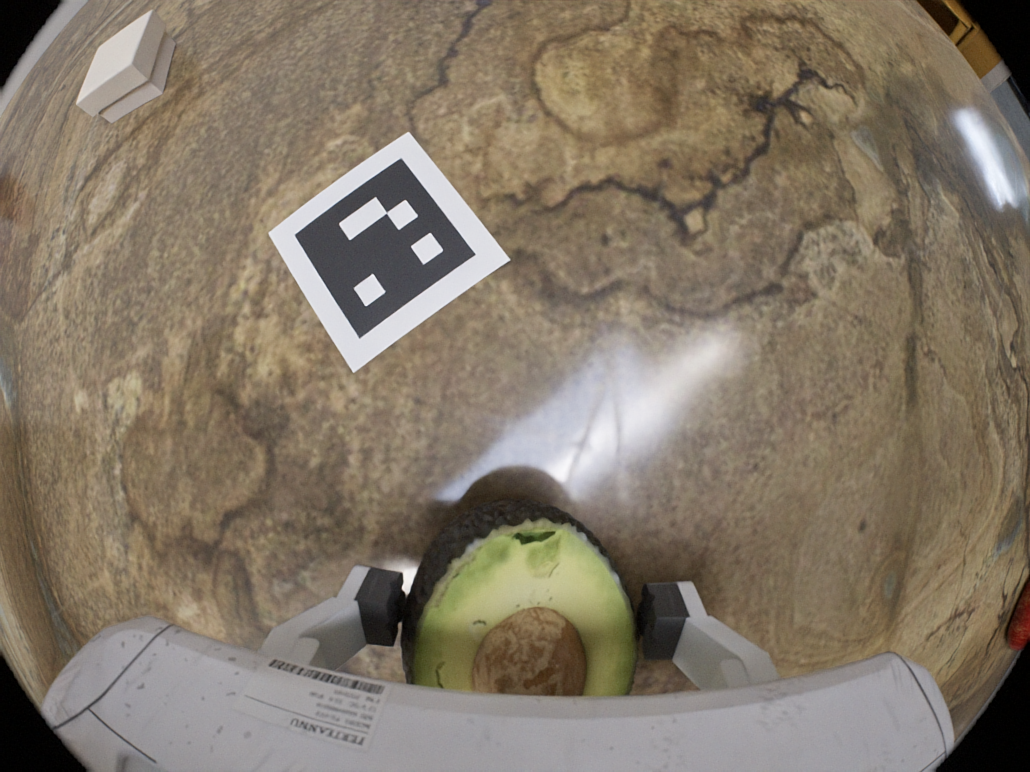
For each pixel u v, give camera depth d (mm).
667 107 178
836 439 167
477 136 178
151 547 166
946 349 169
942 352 169
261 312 173
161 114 182
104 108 168
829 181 176
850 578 162
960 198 175
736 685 80
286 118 180
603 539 165
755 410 168
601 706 72
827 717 59
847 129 178
